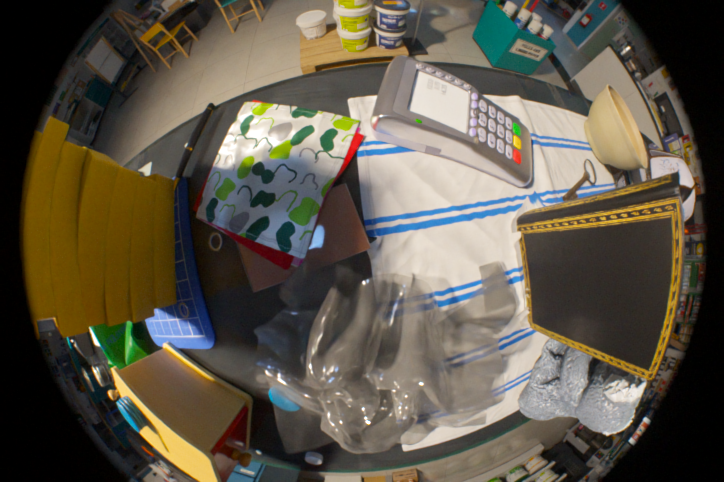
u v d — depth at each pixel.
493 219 0.208
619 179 0.223
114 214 0.105
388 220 0.209
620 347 0.055
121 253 0.116
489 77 0.233
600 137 0.172
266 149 0.213
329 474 1.090
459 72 0.233
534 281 0.183
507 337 0.199
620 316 0.064
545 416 0.129
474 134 0.168
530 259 0.187
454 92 0.174
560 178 0.211
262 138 0.214
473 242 0.207
